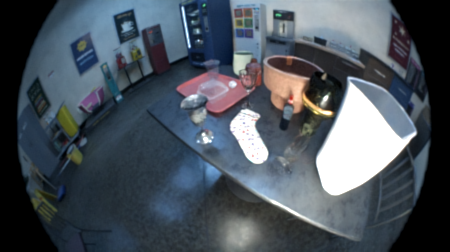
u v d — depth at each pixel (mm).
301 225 705
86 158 1324
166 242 694
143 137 1572
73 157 1095
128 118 1944
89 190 934
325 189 296
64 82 1199
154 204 945
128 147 1461
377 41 648
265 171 384
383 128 94
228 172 396
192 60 3081
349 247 346
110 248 492
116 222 740
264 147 442
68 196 736
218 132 520
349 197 244
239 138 483
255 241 692
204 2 1715
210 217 872
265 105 617
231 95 696
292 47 1922
